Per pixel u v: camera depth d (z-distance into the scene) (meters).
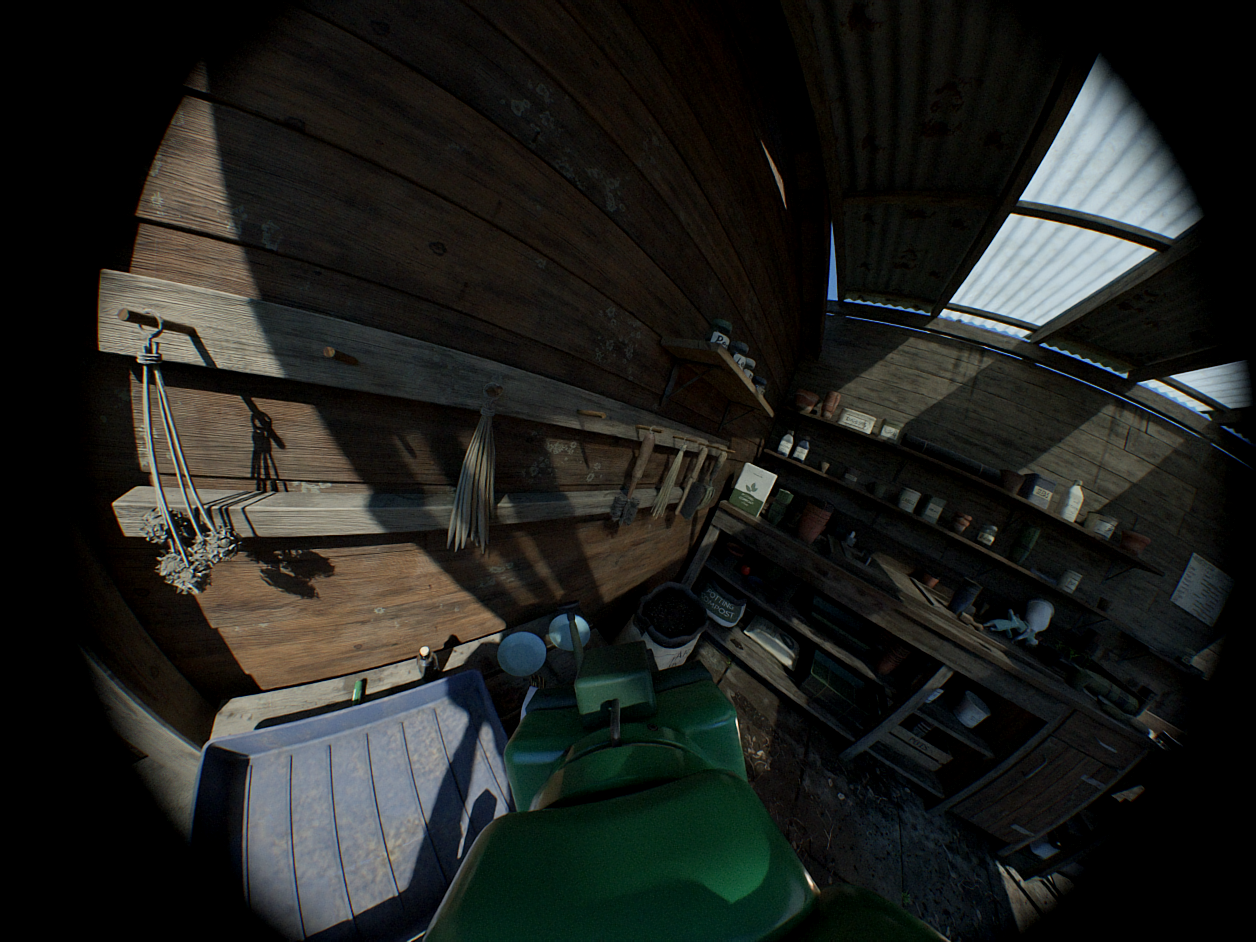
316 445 0.173
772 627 1.248
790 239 0.808
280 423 0.135
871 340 1.195
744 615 1.415
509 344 0.321
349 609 0.235
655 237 0.404
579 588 0.705
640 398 0.577
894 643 0.724
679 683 0.090
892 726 0.542
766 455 1.646
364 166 0.099
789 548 0.974
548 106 0.173
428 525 0.283
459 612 0.412
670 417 0.696
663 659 0.702
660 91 0.234
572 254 0.319
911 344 1.035
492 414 0.283
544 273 0.308
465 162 0.162
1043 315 0.445
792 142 0.541
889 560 1.051
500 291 0.276
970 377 0.817
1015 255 0.363
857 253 0.908
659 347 0.552
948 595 0.803
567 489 0.526
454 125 0.129
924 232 0.571
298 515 0.149
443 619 0.385
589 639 0.567
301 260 0.101
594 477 0.568
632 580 0.963
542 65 0.130
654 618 0.773
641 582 1.037
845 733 0.663
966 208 0.364
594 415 0.396
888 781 0.476
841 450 1.319
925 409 0.996
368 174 0.106
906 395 1.068
